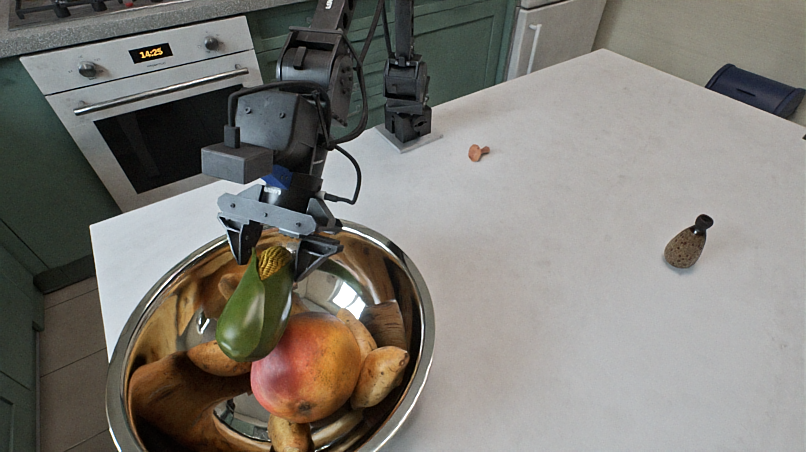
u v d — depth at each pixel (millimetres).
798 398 554
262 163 350
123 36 1168
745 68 1943
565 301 668
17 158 1215
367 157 958
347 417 529
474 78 2081
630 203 839
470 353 603
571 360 595
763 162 938
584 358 597
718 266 719
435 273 710
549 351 605
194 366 549
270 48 1431
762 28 1834
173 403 496
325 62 430
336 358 445
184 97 1331
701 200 845
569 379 574
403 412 416
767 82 1757
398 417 413
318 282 653
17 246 1357
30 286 1390
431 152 971
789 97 1681
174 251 749
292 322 461
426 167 929
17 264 1372
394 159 952
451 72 1971
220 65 1334
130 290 687
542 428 528
